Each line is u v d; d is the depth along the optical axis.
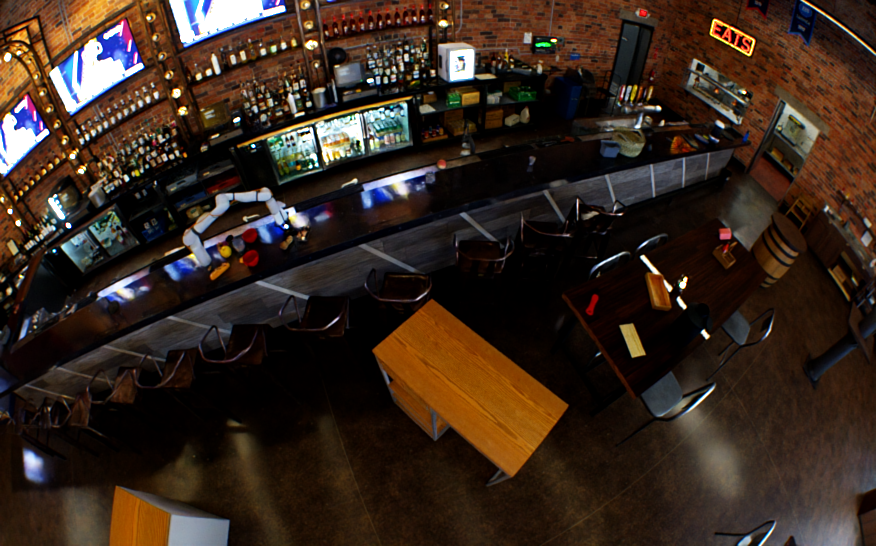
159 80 2.904
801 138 4.636
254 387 2.507
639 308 2.122
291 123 3.694
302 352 2.977
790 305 3.059
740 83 4.254
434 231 2.983
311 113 3.717
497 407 1.699
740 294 2.154
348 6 3.387
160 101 2.910
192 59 2.968
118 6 1.783
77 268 3.336
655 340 1.964
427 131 4.785
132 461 2.155
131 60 2.290
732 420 2.316
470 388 1.769
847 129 2.164
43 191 2.648
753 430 2.197
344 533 2.037
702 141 3.492
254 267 2.206
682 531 1.796
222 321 2.674
